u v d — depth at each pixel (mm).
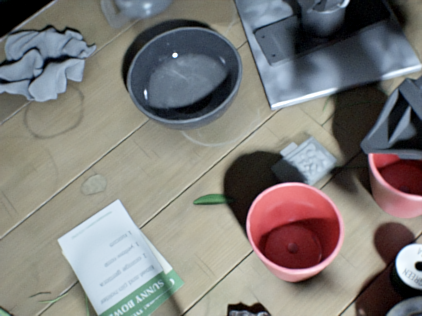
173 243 688
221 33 837
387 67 745
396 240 646
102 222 714
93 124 794
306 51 769
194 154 744
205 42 783
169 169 739
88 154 771
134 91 747
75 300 673
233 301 642
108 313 656
